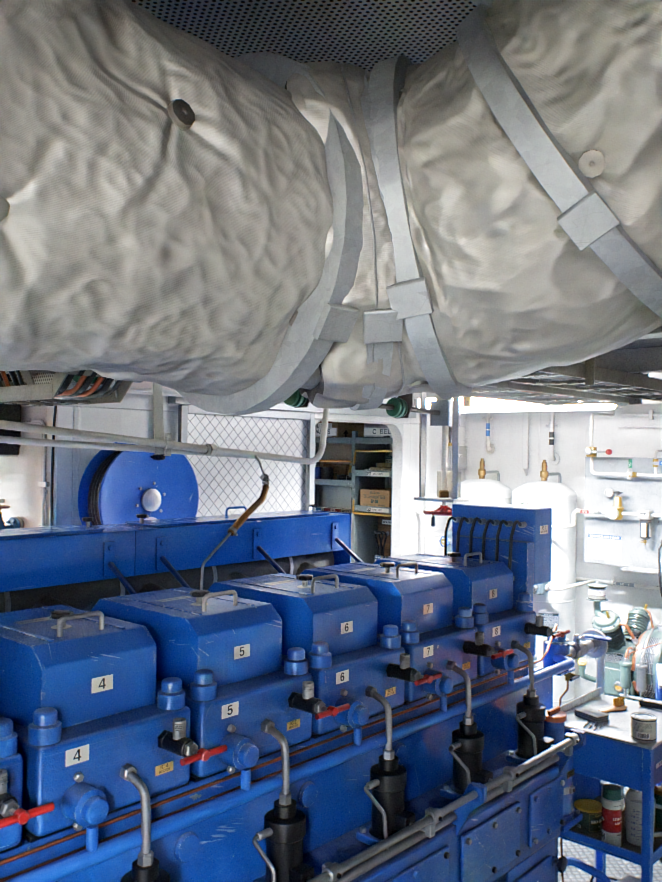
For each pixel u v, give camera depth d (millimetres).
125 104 533
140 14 582
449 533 5483
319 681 2122
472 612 2731
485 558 3109
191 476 3863
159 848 1787
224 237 592
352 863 1859
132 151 532
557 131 609
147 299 573
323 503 6987
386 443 6023
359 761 2284
